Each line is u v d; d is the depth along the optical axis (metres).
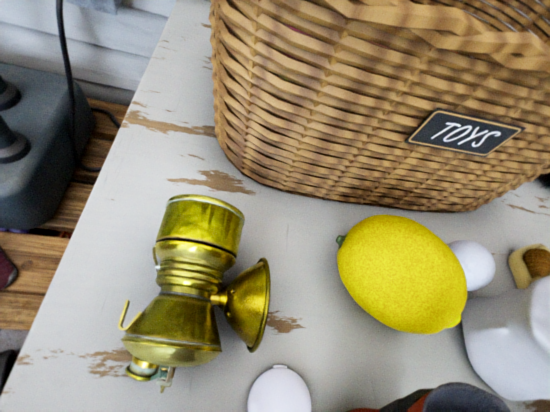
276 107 0.183
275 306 0.213
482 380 0.225
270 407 0.170
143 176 0.240
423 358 0.222
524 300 0.194
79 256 0.196
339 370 0.202
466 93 0.165
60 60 0.494
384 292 0.184
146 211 0.225
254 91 0.183
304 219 0.259
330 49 0.147
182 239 0.163
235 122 0.216
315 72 0.159
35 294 0.373
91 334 0.176
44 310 0.176
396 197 0.272
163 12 0.427
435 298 0.178
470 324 0.228
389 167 0.232
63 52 0.346
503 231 0.321
